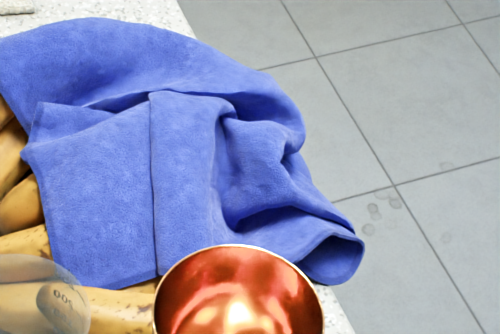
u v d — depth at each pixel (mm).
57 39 692
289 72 2082
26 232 647
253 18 2157
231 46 2105
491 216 1933
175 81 707
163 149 647
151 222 644
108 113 694
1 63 684
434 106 2073
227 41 2112
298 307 572
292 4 2193
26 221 665
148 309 615
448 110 2071
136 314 611
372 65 2119
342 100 2057
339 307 689
